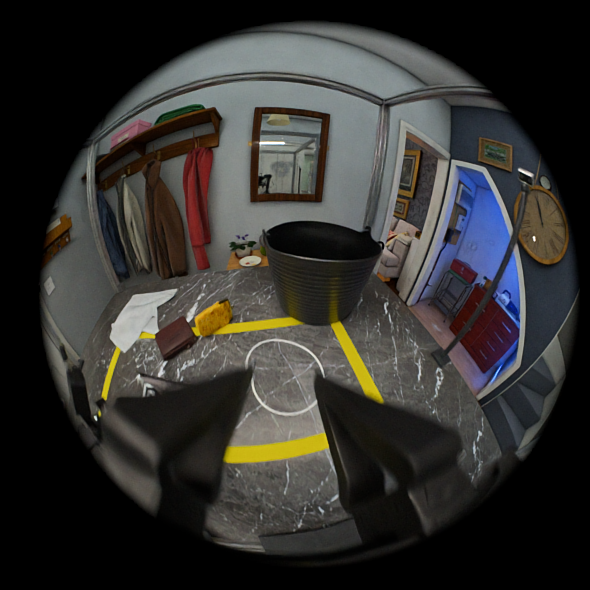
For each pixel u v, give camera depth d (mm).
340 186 1026
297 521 94
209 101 399
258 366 368
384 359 406
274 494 143
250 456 201
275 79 237
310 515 108
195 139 544
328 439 57
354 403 50
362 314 543
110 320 349
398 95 252
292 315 483
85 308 384
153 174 494
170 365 315
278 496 140
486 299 247
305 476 181
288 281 389
